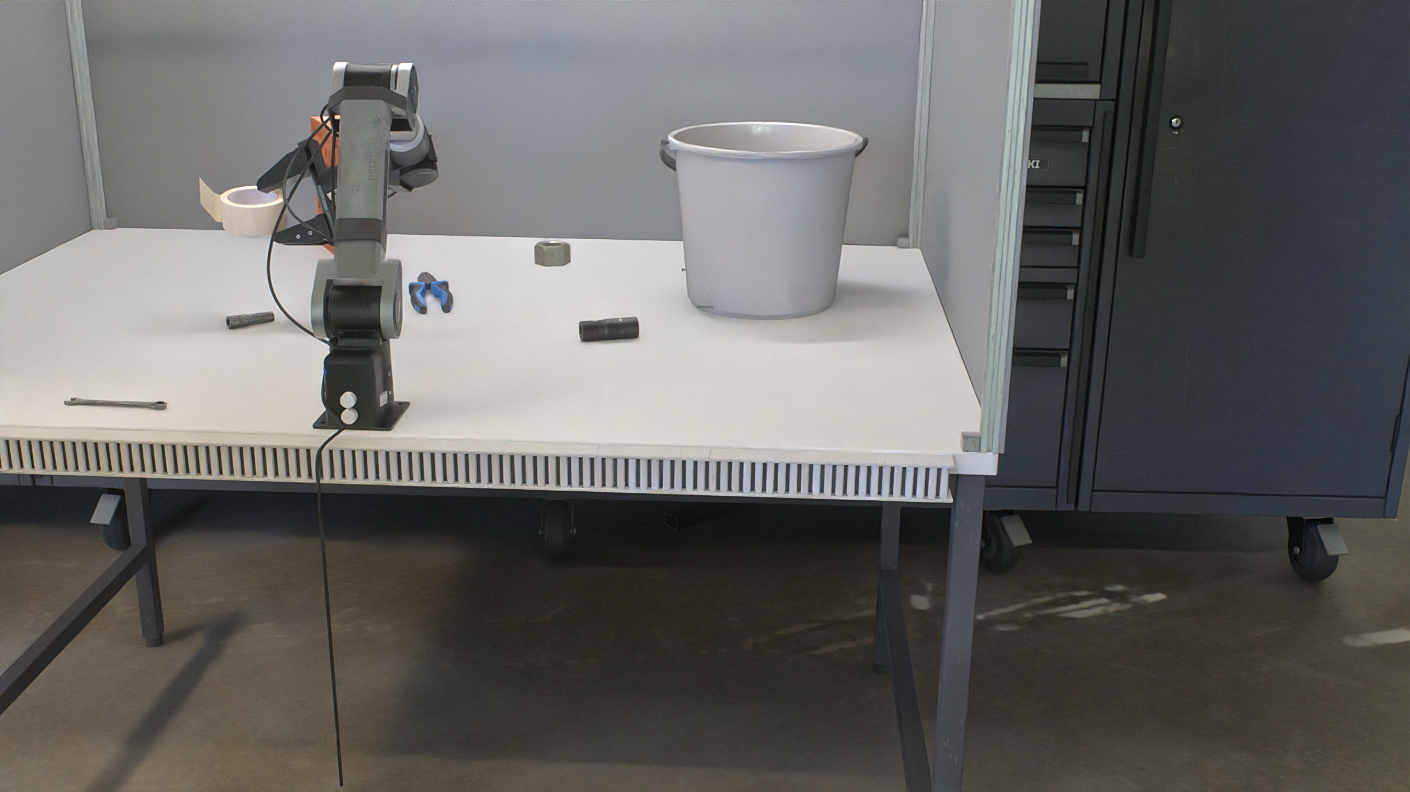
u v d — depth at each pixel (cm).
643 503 351.9
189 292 219.6
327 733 254.6
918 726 218.8
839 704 265.8
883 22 242.4
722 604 302.5
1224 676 277.1
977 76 186.0
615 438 163.3
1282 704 267.7
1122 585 313.1
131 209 259.2
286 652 281.4
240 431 164.2
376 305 163.0
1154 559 325.6
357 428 164.6
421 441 162.5
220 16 247.7
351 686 269.7
